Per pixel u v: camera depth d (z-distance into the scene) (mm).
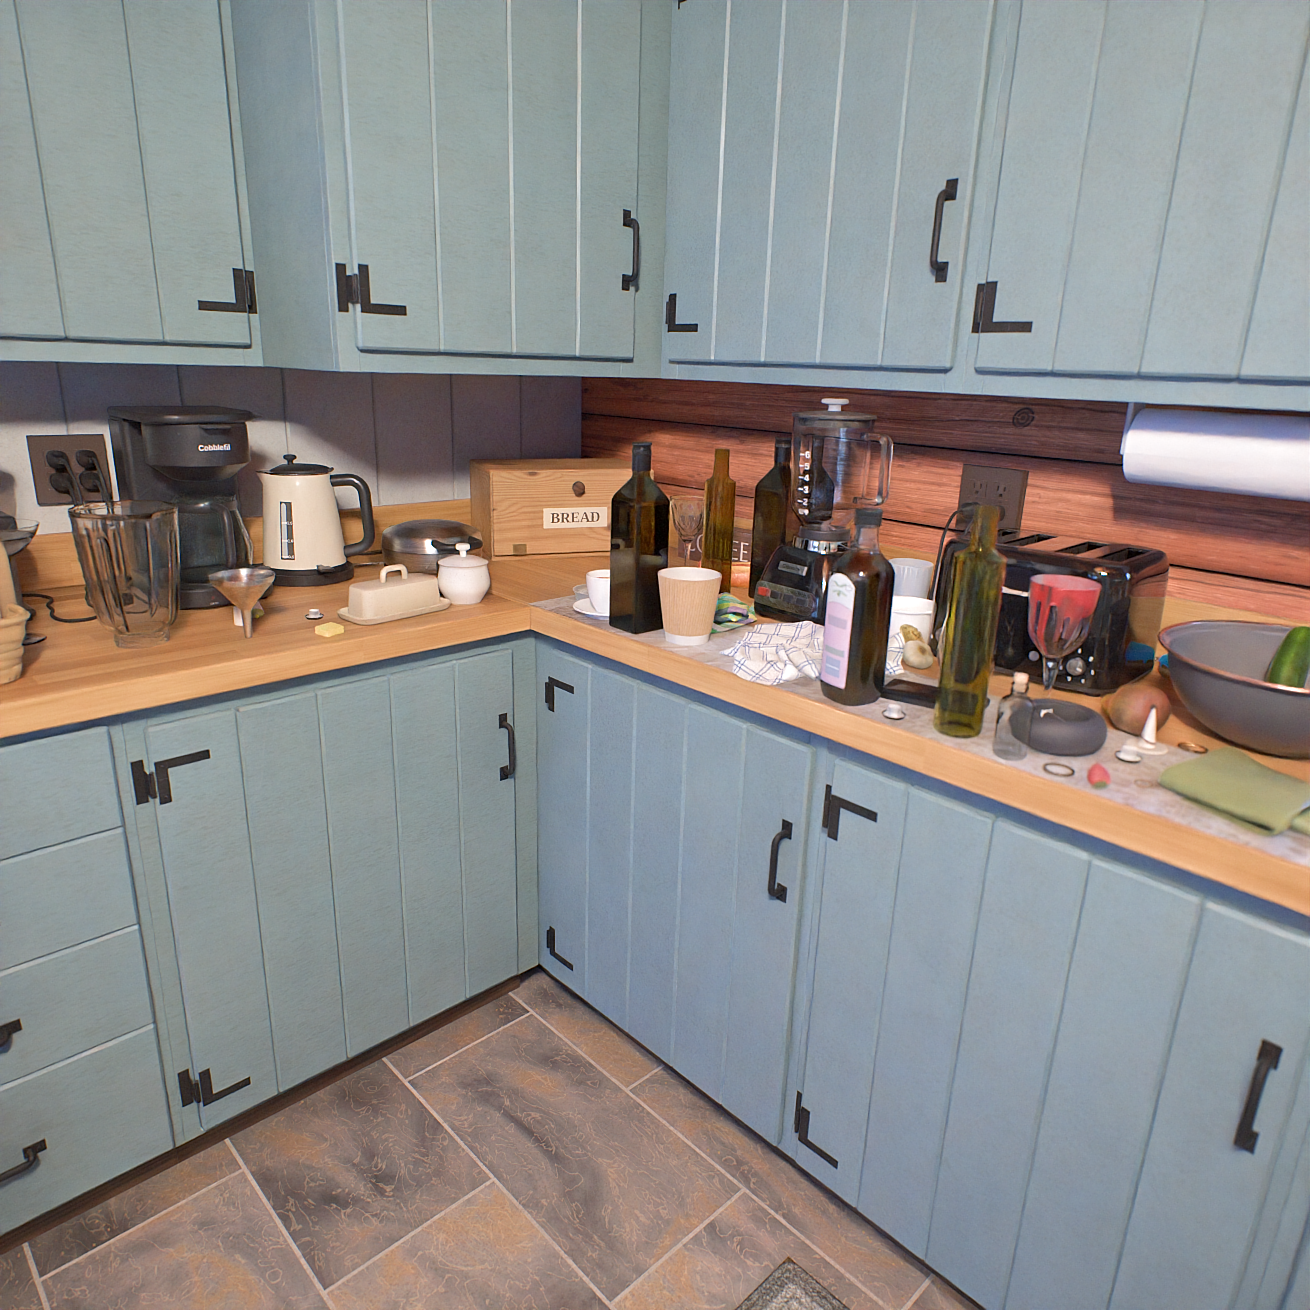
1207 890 983
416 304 1439
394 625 1556
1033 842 1095
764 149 1526
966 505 1683
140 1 1341
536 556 2108
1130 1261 1105
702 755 1480
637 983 1724
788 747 1345
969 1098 1230
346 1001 1657
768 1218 1540
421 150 1387
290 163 1393
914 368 1429
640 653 1506
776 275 1555
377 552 2076
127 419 1592
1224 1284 1028
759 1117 1545
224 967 1478
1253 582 1449
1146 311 1166
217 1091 1522
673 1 1629
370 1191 1564
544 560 2098
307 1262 1439
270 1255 1448
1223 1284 1029
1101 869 1041
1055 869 1081
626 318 1730
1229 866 921
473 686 1685
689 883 1562
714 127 1590
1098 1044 1083
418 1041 1910
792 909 1400
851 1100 1386
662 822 1584
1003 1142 1204
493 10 1413
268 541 1785
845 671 1231
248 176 1503
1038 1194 1180
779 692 1306
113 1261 1429
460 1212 1531
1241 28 1042
